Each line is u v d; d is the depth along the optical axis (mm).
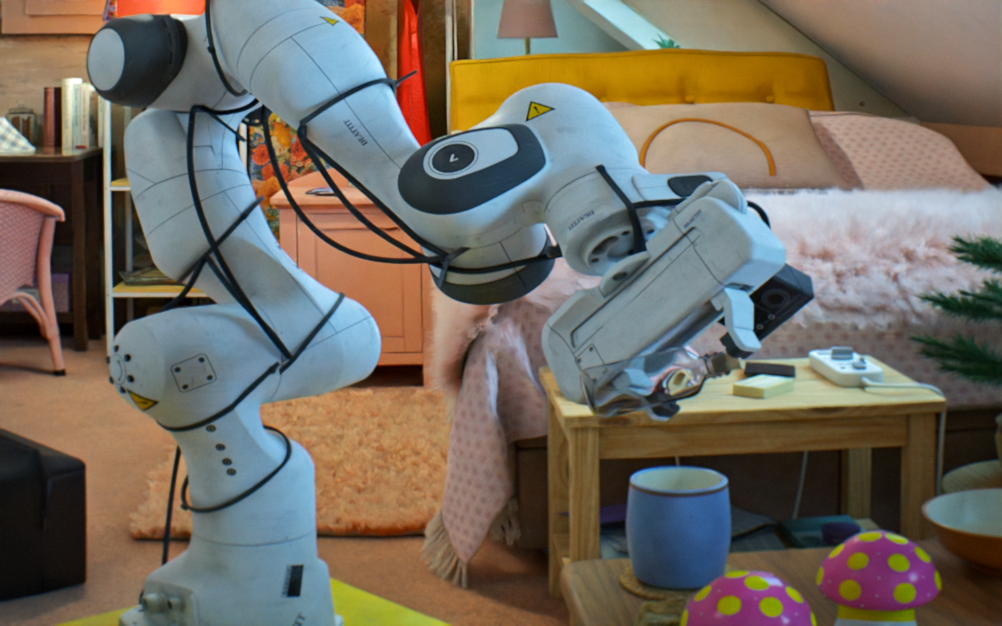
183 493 1241
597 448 1925
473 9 4419
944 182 3539
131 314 4535
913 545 866
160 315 1208
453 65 4304
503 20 4422
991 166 3886
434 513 2536
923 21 3468
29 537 2159
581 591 1056
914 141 3688
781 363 2235
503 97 4234
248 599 1186
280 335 1226
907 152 3660
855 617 856
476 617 2101
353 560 2377
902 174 3581
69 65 4682
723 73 4296
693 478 1111
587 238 991
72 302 4415
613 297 972
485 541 2480
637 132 3497
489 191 1019
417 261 1072
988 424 2389
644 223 985
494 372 2277
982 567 1062
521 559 2377
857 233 2414
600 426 1917
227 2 1256
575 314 985
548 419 2222
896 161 3634
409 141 1216
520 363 2276
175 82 1286
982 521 1135
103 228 4607
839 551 874
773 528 2093
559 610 2126
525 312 2313
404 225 1067
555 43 4423
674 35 4442
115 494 2768
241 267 1278
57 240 4597
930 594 842
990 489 1150
